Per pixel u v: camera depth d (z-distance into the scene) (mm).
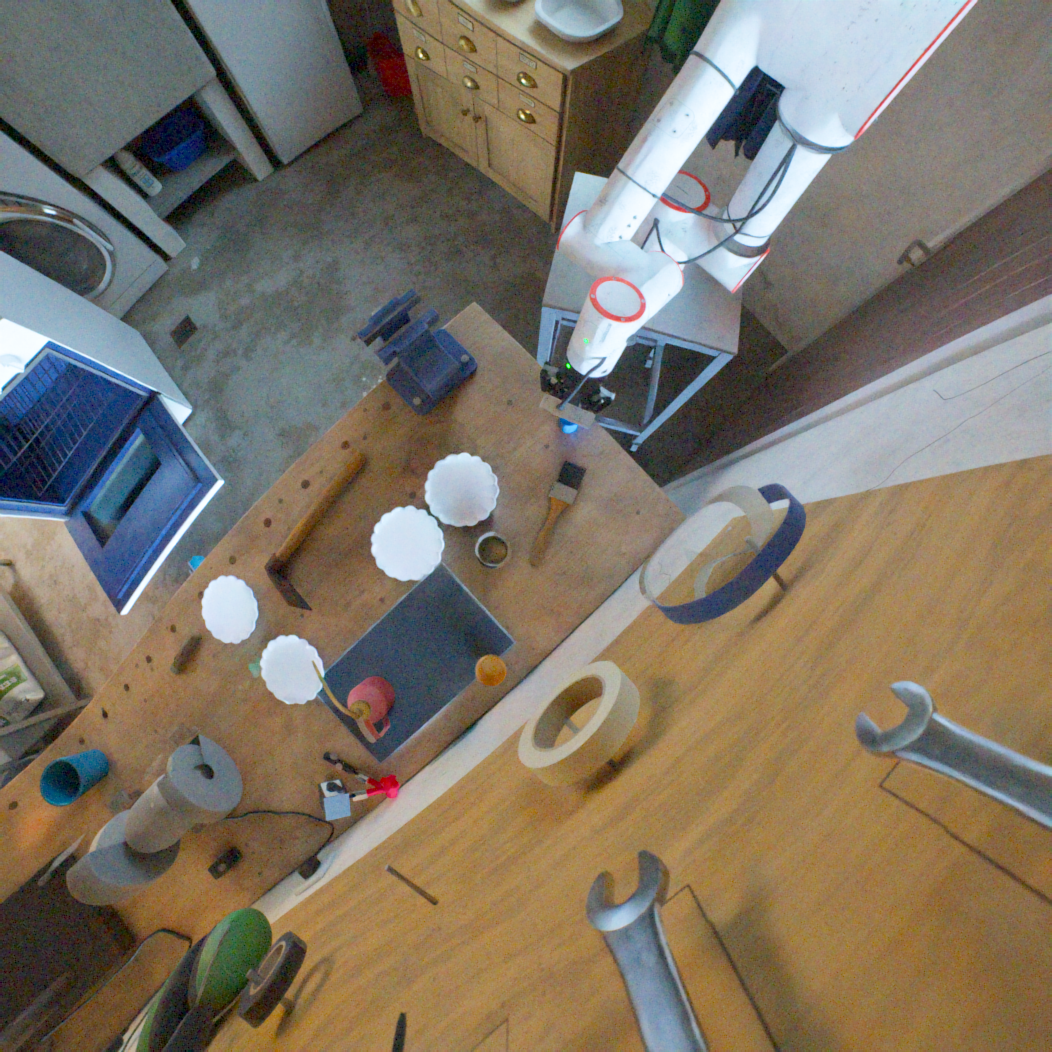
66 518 1544
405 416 940
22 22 1138
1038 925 92
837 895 121
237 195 1970
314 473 928
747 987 118
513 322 1901
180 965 409
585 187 965
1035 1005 87
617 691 336
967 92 802
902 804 129
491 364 952
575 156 1507
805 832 154
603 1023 140
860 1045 95
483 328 959
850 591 268
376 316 830
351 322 1896
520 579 913
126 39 1230
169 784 655
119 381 1397
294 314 1899
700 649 386
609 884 163
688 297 940
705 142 1367
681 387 1226
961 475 239
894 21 329
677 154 503
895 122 893
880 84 350
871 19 334
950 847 108
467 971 218
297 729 879
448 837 436
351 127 2012
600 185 966
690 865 188
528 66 1143
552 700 404
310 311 1901
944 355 398
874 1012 97
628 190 550
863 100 364
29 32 1149
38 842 838
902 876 112
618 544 921
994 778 87
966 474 235
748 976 120
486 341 956
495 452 935
